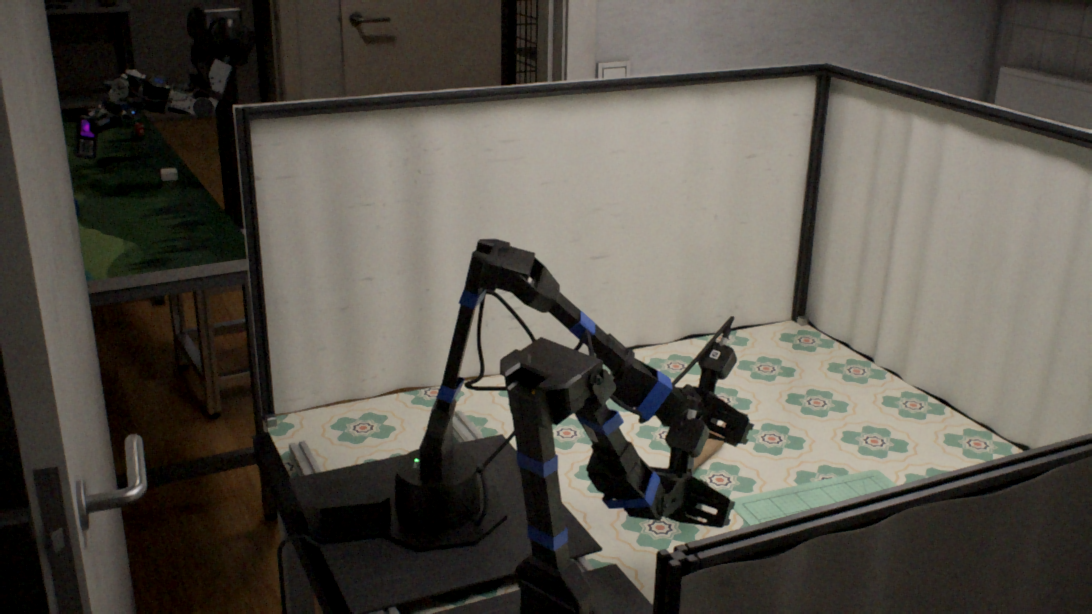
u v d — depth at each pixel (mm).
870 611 758
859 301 2373
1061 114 2639
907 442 2033
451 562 1606
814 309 2526
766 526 724
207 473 2878
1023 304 1972
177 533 2952
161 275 2632
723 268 2428
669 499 1423
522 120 2093
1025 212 1941
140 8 7024
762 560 689
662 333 2414
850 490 1871
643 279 2356
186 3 7135
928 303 2180
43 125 1406
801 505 1825
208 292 3385
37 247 1075
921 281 2186
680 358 2353
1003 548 794
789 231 2467
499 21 4784
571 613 1292
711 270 2421
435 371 2201
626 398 1596
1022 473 799
